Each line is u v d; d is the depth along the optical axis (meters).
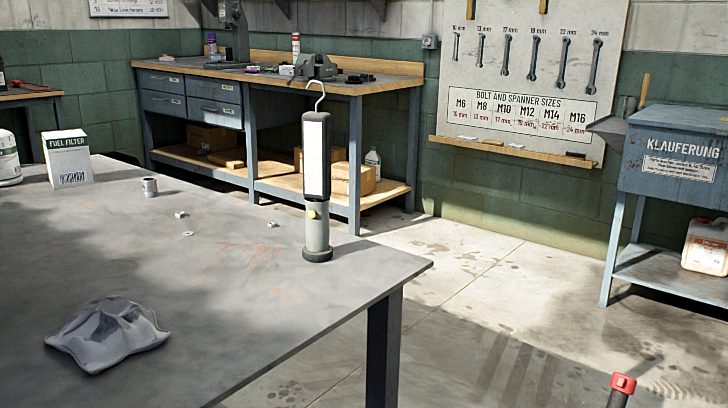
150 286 0.932
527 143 3.157
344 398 1.942
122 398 0.664
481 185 3.430
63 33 3.831
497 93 3.193
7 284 0.929
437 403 1.927
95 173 1.556
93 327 0.746
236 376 0.708
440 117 3.463
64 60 3.874
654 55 2.678
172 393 0.674
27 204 1.304
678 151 2.216
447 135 3.464
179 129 4.725
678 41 2.603
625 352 2.239
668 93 2.684
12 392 0.670
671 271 2.563
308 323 0.831
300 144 4.317
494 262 3.031
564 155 2.987
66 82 3.916
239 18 3.773
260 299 0.897
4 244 1.084
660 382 2.061
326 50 3.921
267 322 0.831
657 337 2.347
